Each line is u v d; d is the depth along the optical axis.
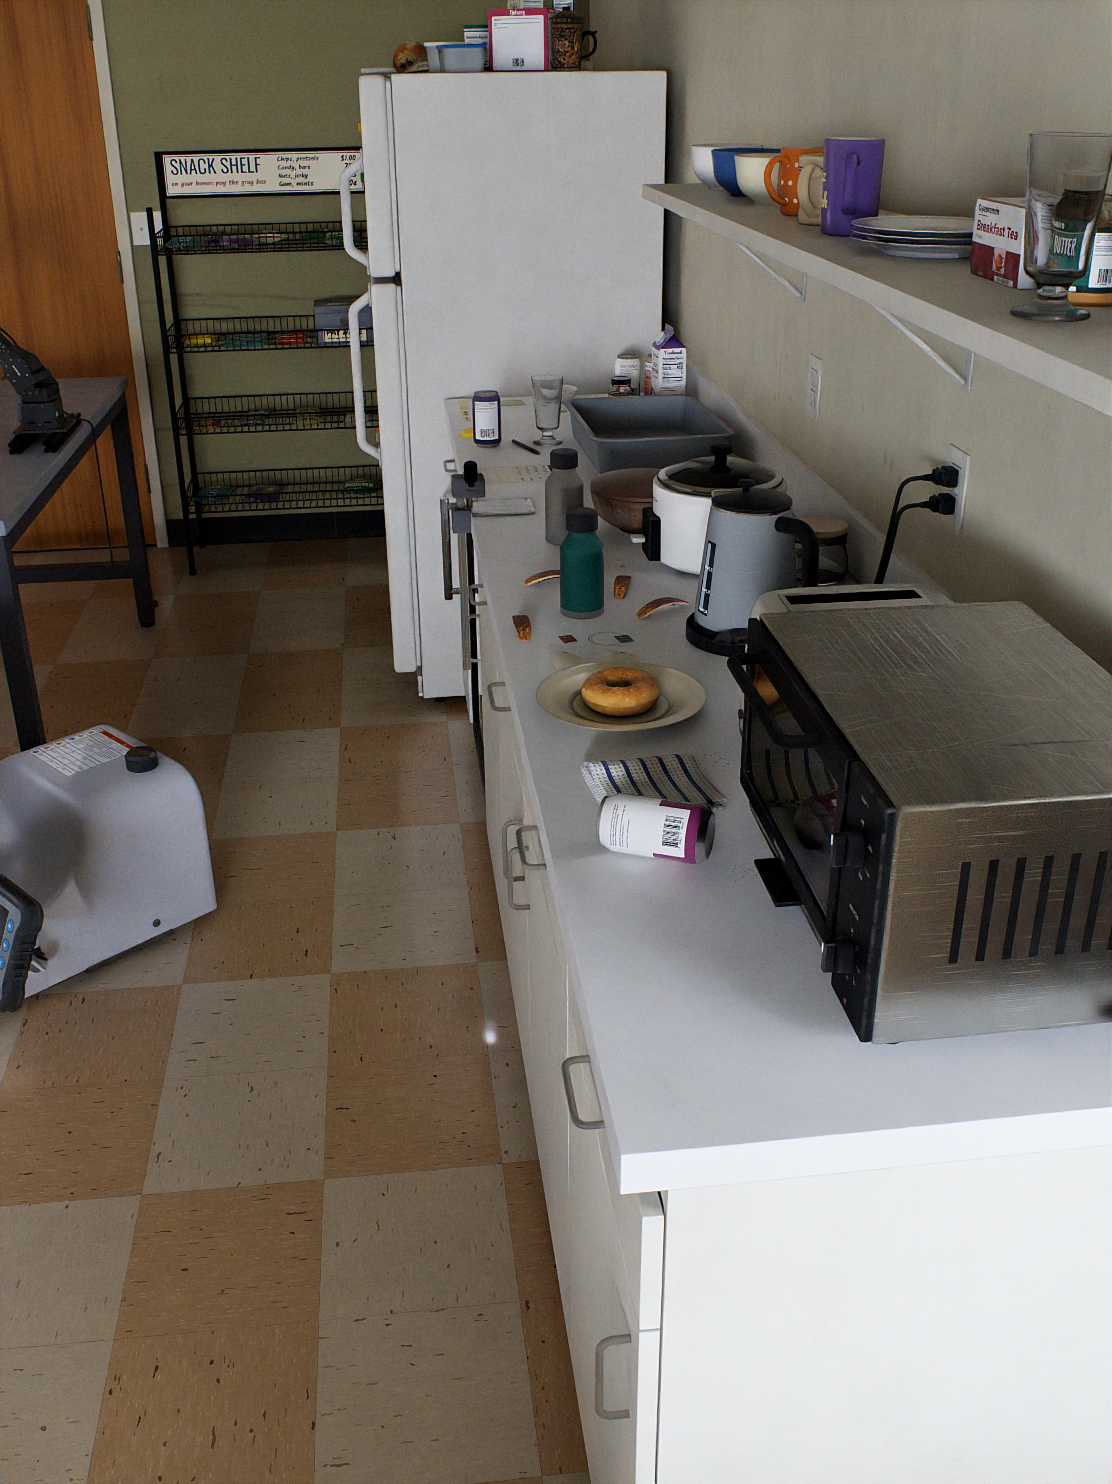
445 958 2.977
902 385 2.162
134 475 4.550
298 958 2.981
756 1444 1.307
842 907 1.251
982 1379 1.307
